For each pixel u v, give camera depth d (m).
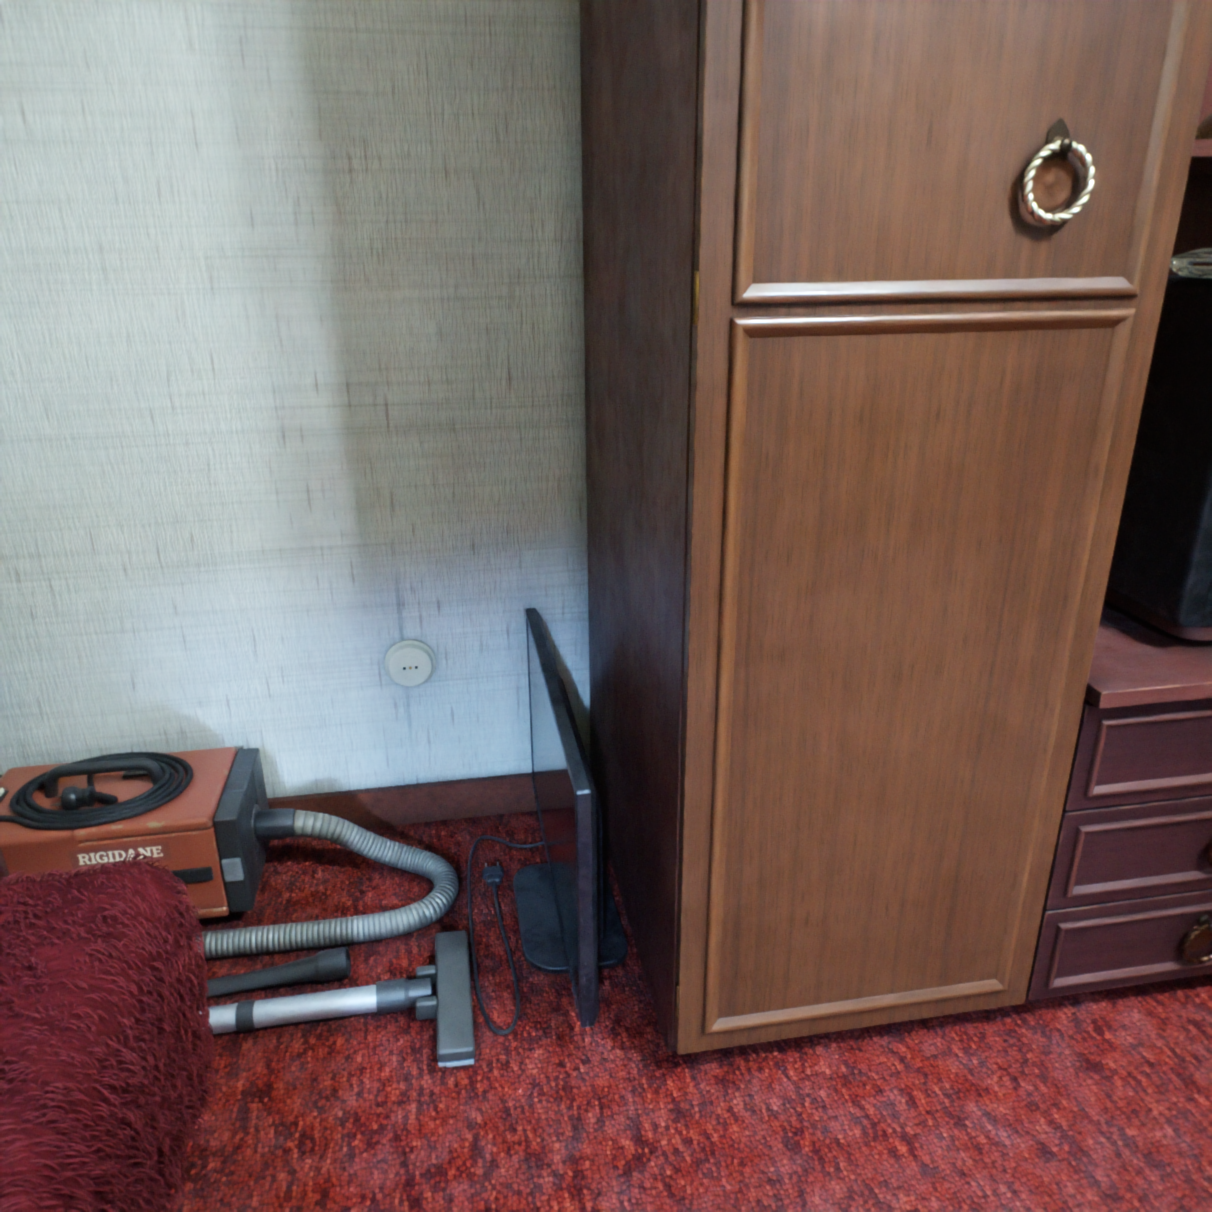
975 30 0.771
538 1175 1.035
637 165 0.990
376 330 1.372
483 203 1.336
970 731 1.023
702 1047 1.122
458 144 1.304
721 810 0.997
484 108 1.294
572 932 1.178
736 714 0.965
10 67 1.187
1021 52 0.783
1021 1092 1.129
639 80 0.955
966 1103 1.115
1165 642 1.131
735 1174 1.034
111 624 1.458
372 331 1.371
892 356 0.857
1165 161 0.837
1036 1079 1.146
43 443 1.349
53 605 1.433
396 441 1.433
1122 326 0.881
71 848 1.306
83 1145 0.615
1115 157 0.828
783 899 1.062
